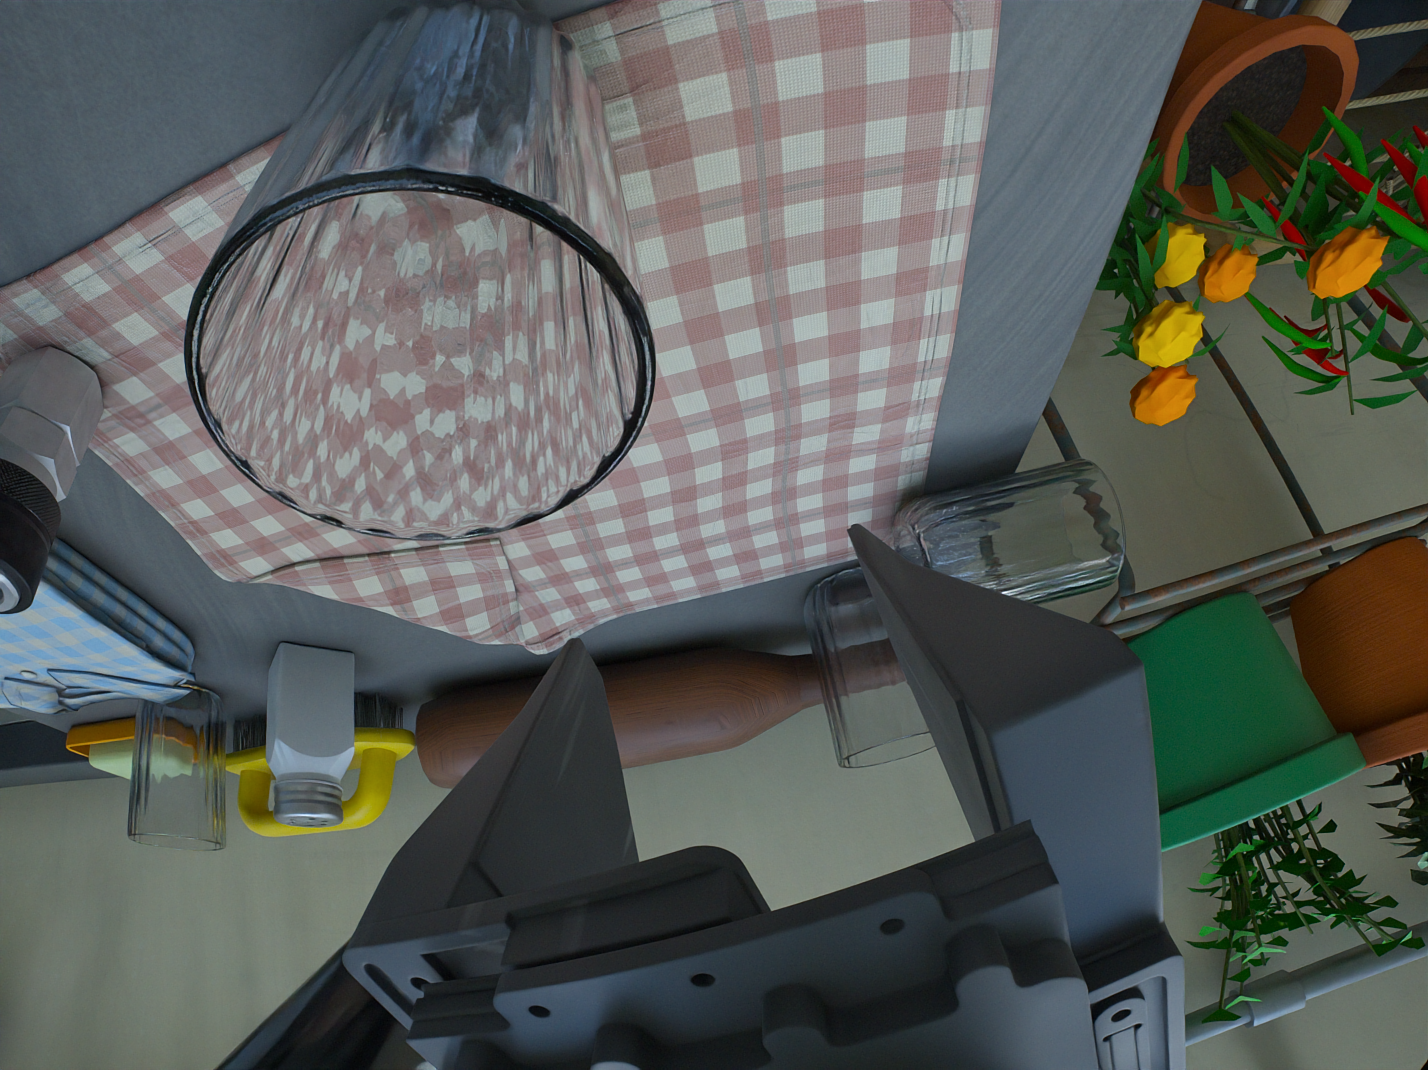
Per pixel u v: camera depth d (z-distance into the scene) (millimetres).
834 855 507
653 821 532
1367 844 440
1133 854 84
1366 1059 373
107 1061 450
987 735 78
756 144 177
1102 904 87
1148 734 77
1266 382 664
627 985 69
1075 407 669
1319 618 409
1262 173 419
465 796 116
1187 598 565
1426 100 920
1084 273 235
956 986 60
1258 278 740
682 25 144
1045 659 83
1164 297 732
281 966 489
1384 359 382
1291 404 648
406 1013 91
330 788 355
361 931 90
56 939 501
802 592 429
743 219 198
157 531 268
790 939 65
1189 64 415
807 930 65
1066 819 81
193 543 277
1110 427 655
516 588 363
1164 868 464
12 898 521
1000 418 307
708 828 526
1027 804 81
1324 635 402
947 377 277
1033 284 237
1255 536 583
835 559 395
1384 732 340
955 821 508
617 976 68
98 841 545
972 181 194
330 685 379
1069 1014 62
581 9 139
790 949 66
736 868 80
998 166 192
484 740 429
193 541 276
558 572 356
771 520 348
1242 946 320
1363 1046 377
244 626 352
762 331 239
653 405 263
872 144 180
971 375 278
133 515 255
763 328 238
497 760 123
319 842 540
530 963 76
